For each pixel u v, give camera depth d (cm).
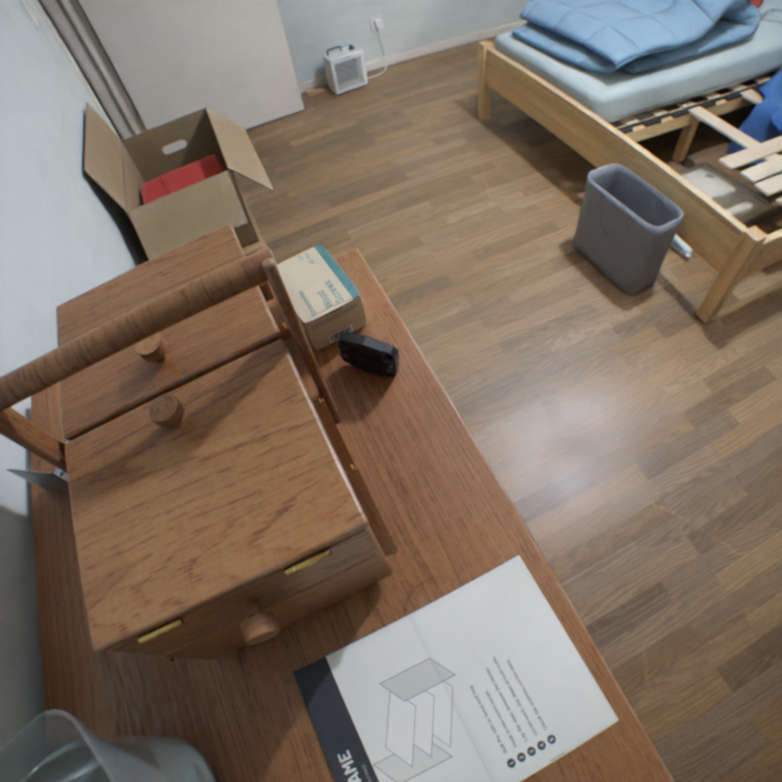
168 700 36.2
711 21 163.7
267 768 33.0
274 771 32.9
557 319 169.3
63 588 42.0
